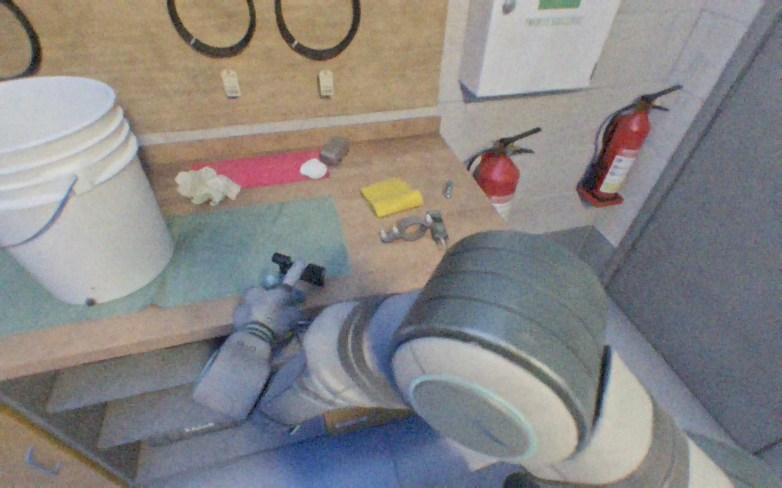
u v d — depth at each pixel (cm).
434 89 128.3
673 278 163.7
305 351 29.7
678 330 165.4
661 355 175.9
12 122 75.9
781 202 122.5
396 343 19.9
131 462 127.8
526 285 18.2
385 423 152.3
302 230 99.3
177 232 97.7
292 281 67.7
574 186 180.9
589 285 19.7
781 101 118.3
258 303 62.2
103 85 73.1
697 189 147.7
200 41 99.5
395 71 120.8
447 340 17.0
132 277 81.2
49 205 63.7
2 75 96.1
